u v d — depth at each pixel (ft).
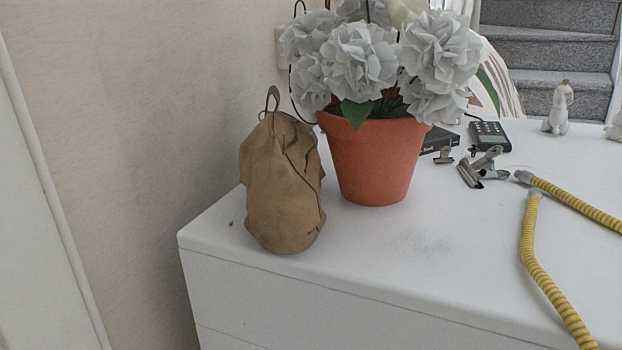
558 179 2.096
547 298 1.388
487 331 1.386
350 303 1.589
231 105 2.594
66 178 1.693
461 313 1.392
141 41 1.918
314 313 1.695
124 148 1.925
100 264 1.905
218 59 2.418
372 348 1.640
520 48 8.033
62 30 1.586
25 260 1.530
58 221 1.607
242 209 1.999
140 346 2.212
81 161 1.741
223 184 2.646
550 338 1.293
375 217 1.876
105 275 1.939
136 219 2.054
